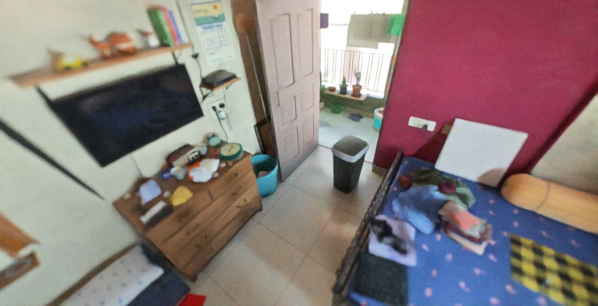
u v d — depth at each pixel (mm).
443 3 1460
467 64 1563
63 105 1041
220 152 1684
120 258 1484
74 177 1184
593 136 1365
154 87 1346
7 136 951
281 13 1648
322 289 1644
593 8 1139
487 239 1304
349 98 3698
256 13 1469
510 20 1329
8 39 901
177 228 1411
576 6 1166
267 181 2224
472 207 1631
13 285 1156
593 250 1340
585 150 1421
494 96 1574
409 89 1882
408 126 2069
